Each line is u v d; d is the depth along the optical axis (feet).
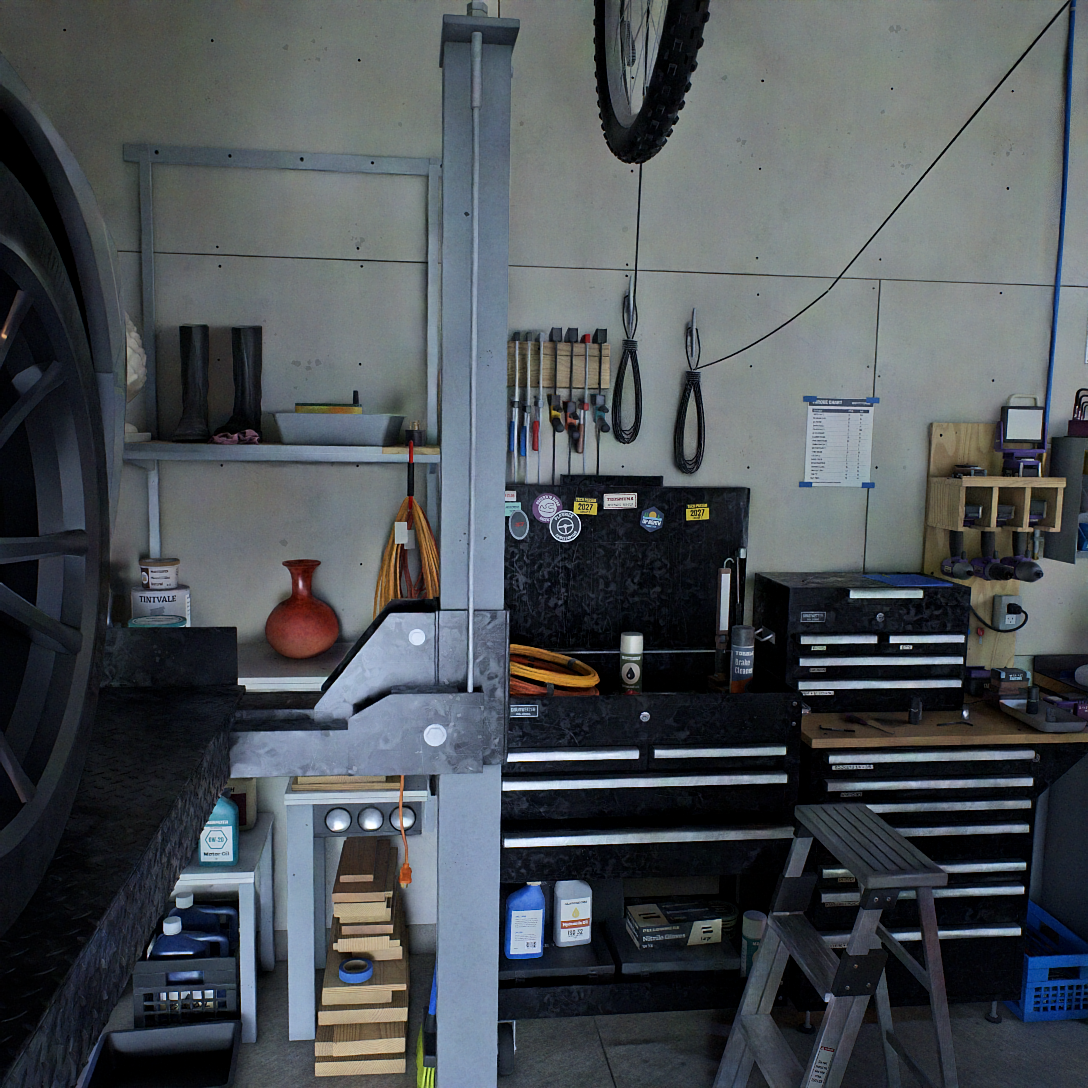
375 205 10.013
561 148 10.165
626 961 9.176
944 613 10.030
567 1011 8.906
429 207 10.017
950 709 10.159
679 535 10.313
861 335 10.763
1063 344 11.048
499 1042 8.863
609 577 10.270
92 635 3.744
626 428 10.577
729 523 10.357
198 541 10.189
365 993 9.133
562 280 10.319
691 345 10.459
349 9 9.772
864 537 11.033
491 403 5.616
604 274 10.363
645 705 8.662
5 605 3.297
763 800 8.824
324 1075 8.912
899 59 10.468
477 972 5.999
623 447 10.597
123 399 4.237
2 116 3.127
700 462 10.555
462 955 5.975
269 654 9.826
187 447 8.627
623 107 5.318
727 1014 9.956
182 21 9.607
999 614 11.111
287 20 9.717
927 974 7.355
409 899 10.896
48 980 2.851
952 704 10.158
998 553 11.176
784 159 10.446
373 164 9.940
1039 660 11.389
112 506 4.255
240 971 9.578
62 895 3.358
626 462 10.619
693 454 10.696
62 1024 2.835
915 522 11.084
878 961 7.140
